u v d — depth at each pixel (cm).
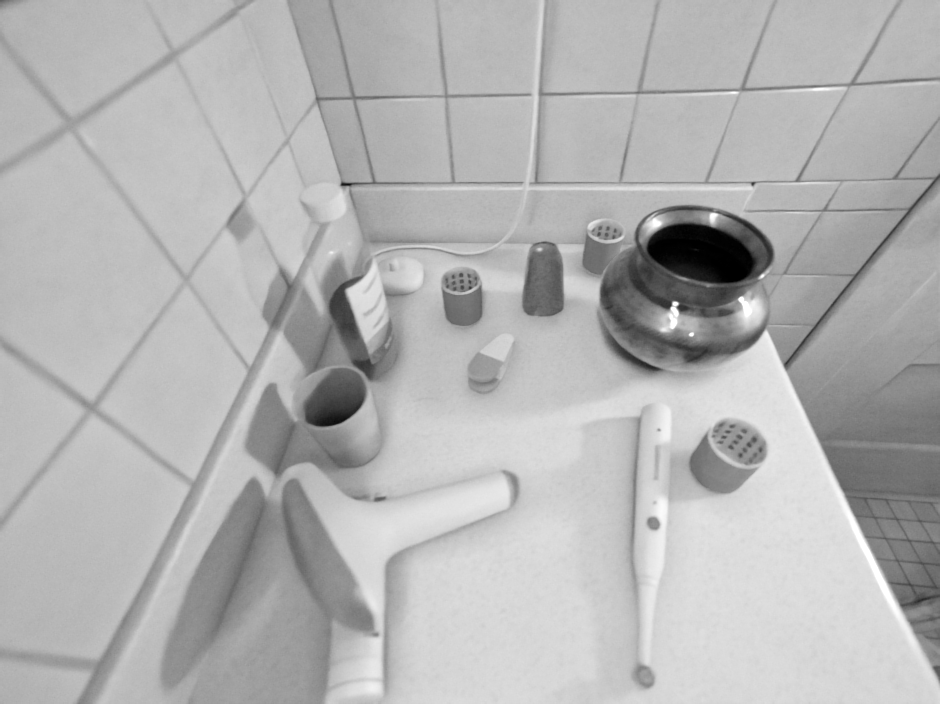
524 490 42.9
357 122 56.1
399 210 64.1
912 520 120.0
